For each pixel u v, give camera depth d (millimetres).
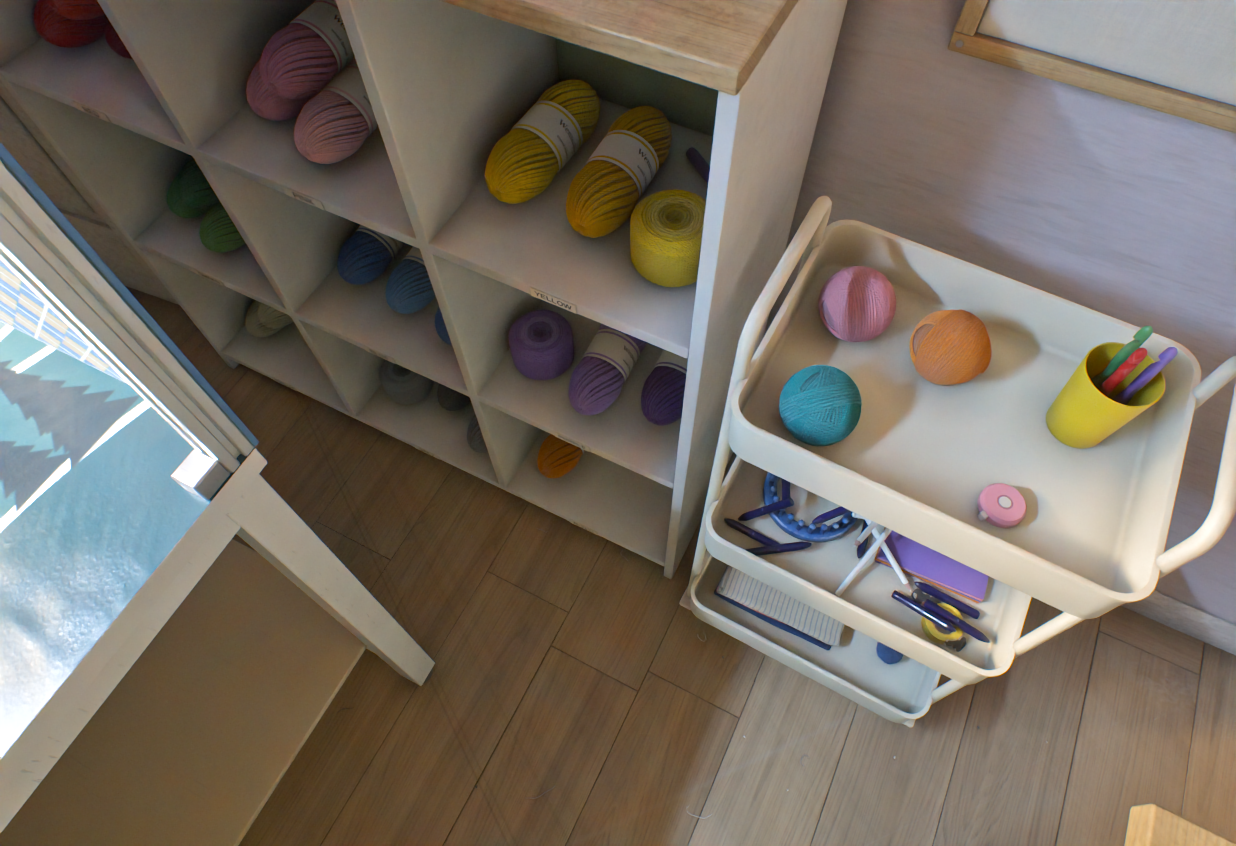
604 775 1348
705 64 551
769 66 614
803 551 1091
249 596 1264
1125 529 782
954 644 1012
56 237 467
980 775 1347
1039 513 795
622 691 1417
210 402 636
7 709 599
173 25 926
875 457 827
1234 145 774
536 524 1576
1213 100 737
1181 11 692
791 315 898
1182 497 1200
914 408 856
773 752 1366
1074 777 1345
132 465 701
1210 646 1454
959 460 825
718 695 1413
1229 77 715
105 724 1169
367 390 1619
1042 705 1403
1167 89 744
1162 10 698
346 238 1367
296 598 1262
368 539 1561
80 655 619
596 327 1304
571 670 1435
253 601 1260
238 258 1379
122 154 1319
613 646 1457
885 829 1307
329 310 1323
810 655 1316
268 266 1222
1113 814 1317
